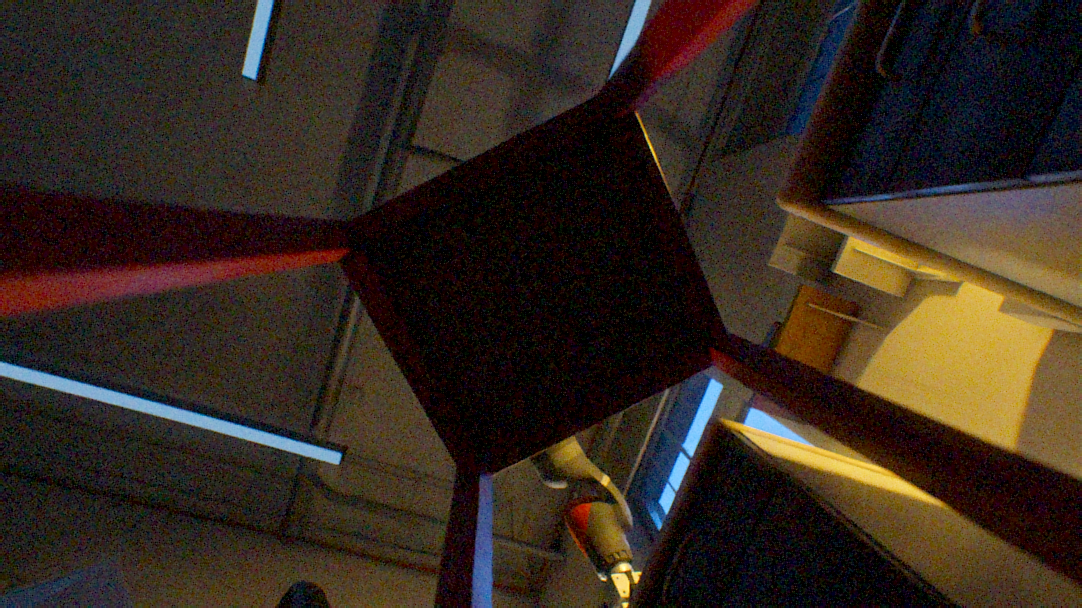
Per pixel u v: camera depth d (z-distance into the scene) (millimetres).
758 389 507
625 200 604
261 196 3005
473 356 627
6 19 2709
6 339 3044
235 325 3146
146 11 2759
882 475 764
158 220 233
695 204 2834
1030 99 435
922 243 706
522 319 622
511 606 3188
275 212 3031
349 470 3411
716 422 736
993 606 406
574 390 647
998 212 505
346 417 3333
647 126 3122
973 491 269
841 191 641
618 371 647
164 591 2465
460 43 2930
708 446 738
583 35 2981
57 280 171
